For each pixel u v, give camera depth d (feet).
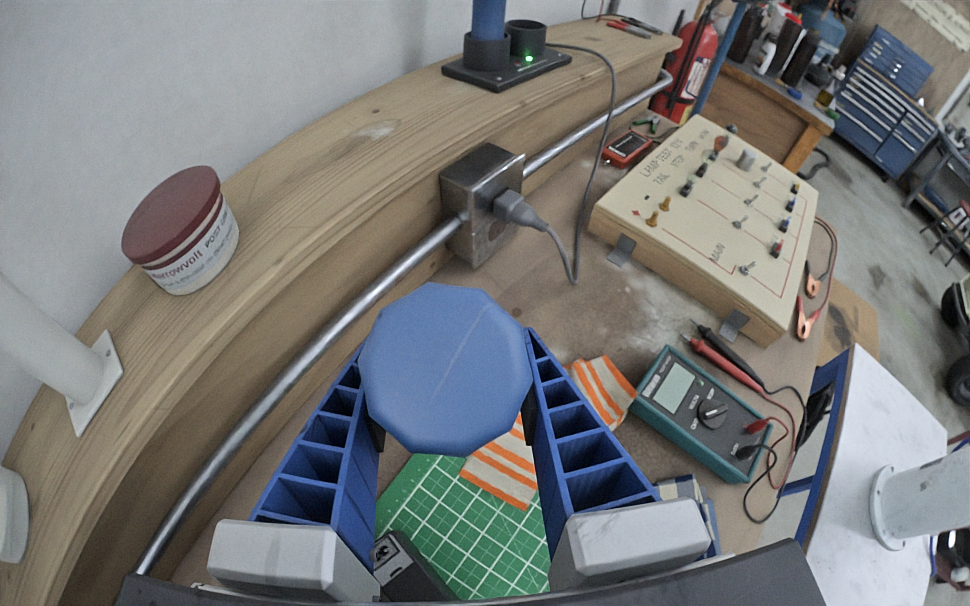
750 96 3.775
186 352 0.624
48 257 0.429
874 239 7.641
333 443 0.294
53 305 0.493
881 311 6.393
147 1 0.312
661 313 1.601
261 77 0.797
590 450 0.304
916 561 1.179
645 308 1.599
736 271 1.555
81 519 0.398
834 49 7.339
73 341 0.438
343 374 0.307
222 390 0.826
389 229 1.125
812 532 1.218
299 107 1.002
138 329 0.617
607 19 1.821
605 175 1.967
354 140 0.977
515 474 1.210
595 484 0.278
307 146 0.950
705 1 3.026
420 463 1.187
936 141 7.897
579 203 1.829
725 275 1.531
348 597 0.189
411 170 0.947
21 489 0.315
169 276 0.599
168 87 0.546
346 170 0.913
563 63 1.344
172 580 0.818
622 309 1.579
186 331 0.643
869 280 6.763
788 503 4.338
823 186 8.190
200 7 0.461
